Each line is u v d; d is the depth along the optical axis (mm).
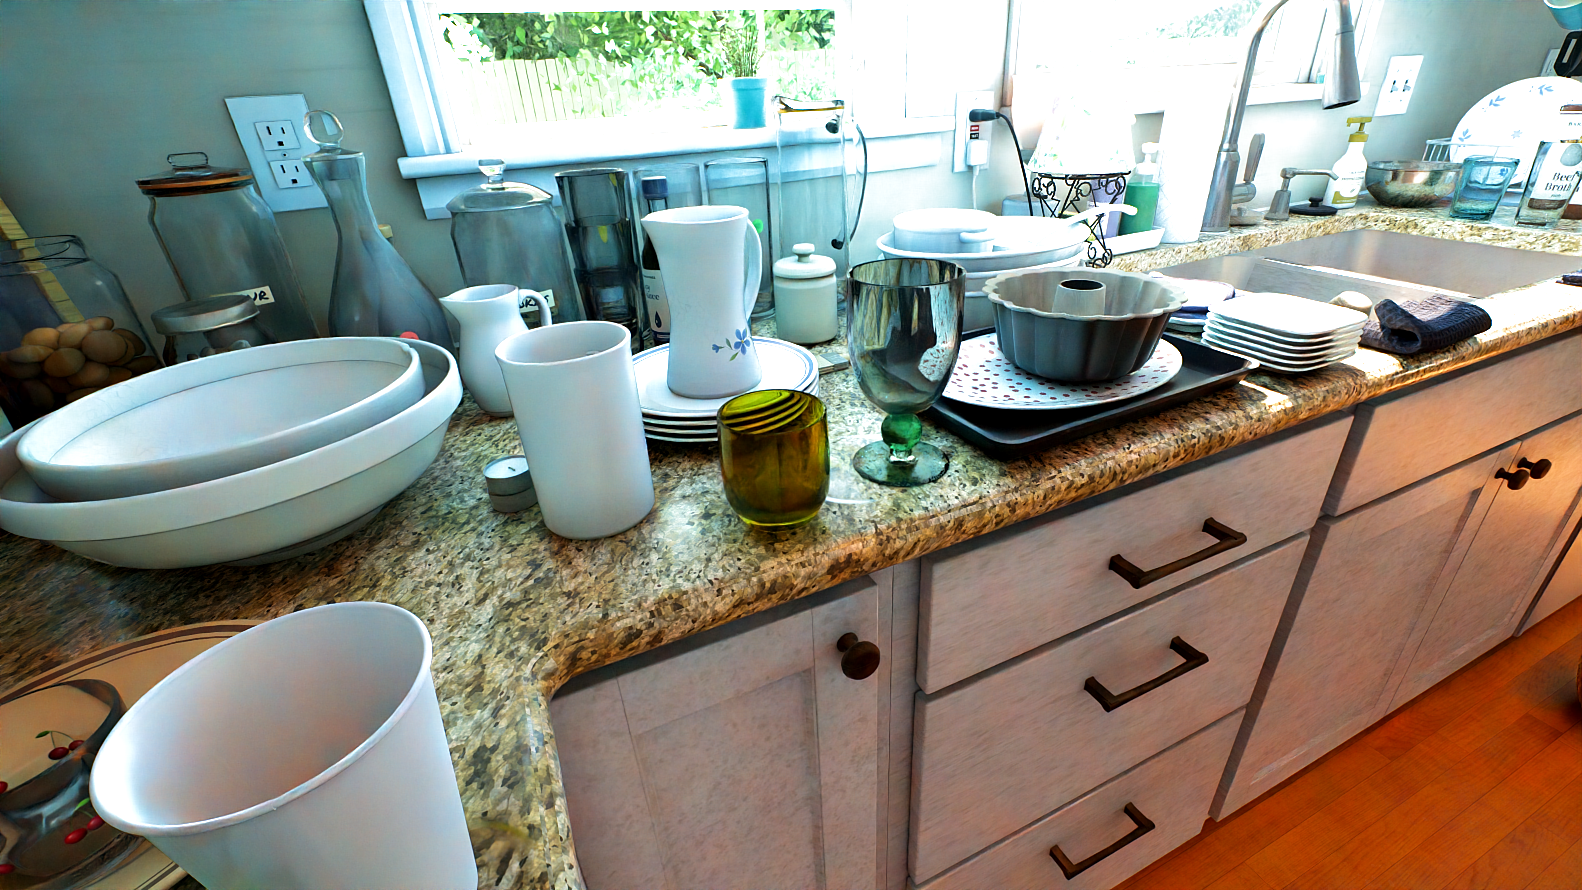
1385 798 1235
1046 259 821
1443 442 857
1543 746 1310
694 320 607
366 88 759
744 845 593
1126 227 1196
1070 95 917
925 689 604
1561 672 1464
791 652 510
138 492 394
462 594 444
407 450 468
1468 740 1330
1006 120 1026
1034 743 724
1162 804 952
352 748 271
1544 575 1317
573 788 473
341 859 205
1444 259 1317
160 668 373
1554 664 1484
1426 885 1101
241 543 418
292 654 251
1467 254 1284
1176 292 648
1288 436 694
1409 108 1552
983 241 801
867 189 1066
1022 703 680
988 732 675
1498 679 1456
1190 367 714
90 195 700
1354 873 1123
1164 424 608
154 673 371
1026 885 867
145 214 724
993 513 517
